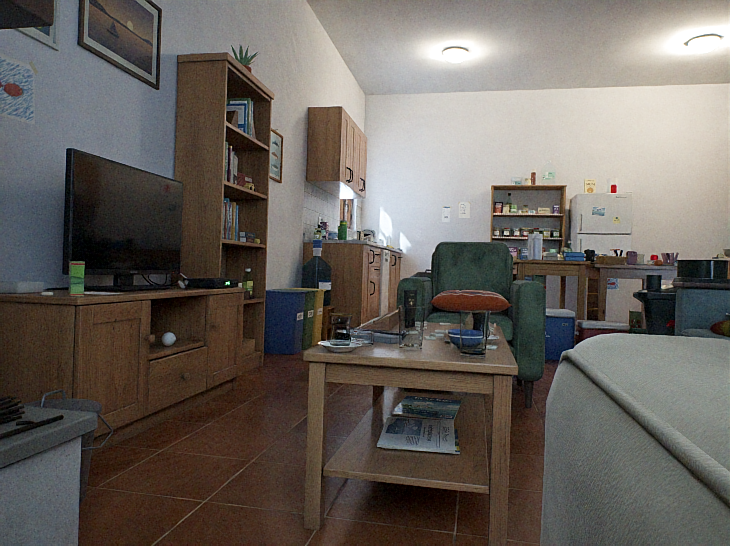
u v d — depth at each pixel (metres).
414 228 7.619
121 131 2.520
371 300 5.576
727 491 0.126
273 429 2.149
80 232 1.930
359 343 1.397
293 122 4.831
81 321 1.667
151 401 2.045
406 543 1.284
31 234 2.030
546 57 6.211
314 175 5.209
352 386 2.985
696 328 2.430
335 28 5.638
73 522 1.176
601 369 0.276
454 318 2.648
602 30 5.486
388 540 1.296
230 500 1.488
